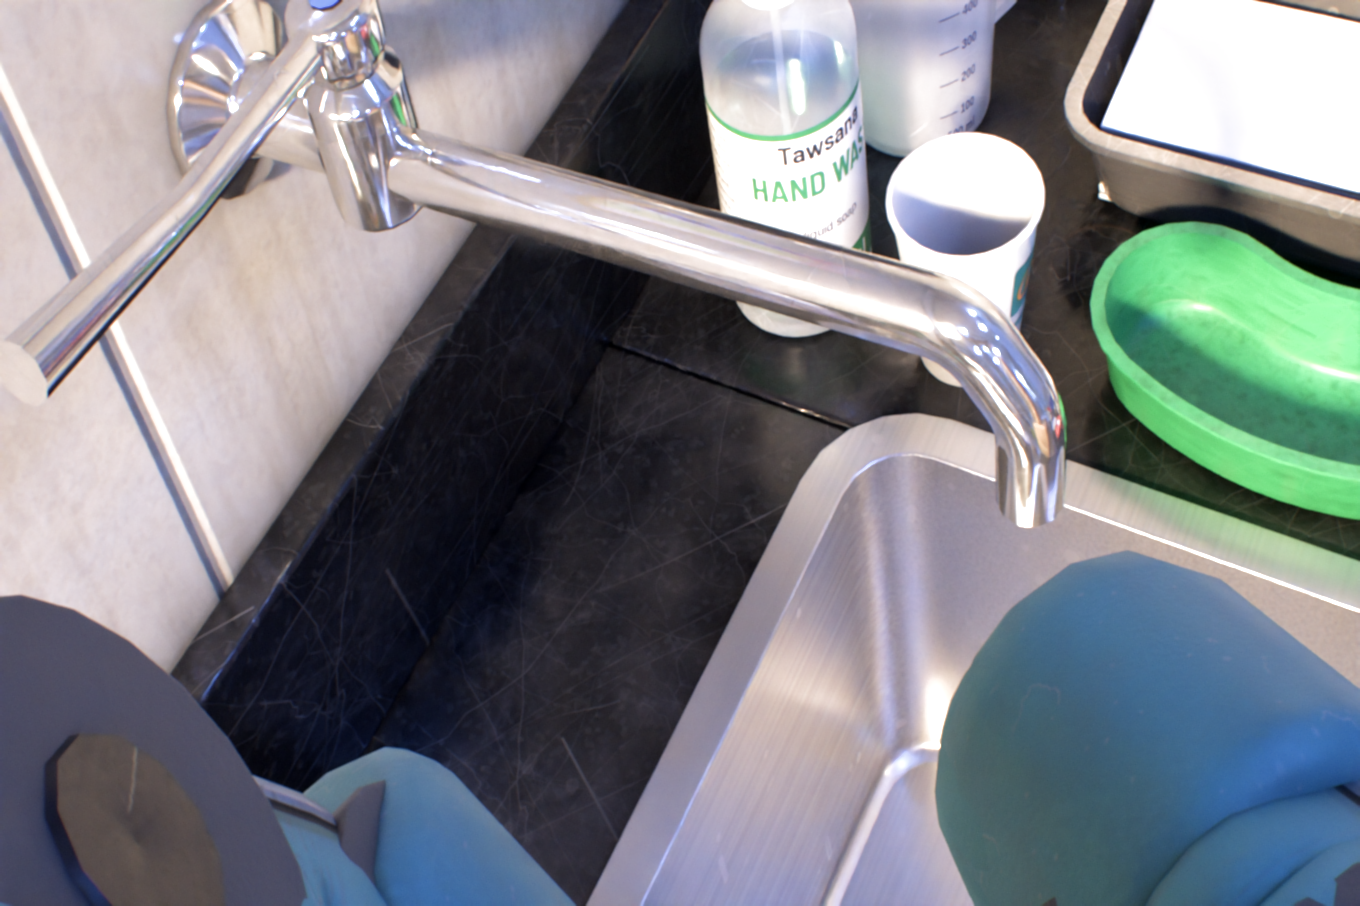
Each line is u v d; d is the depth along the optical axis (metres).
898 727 0.890
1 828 0.068
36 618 0.077
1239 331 0.796
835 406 0.811
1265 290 0.779
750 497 0.788
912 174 0.785
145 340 0.595
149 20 0.563
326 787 0.104
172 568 0.635
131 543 0.612
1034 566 0.789
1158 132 0.820
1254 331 0.792
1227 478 0.748
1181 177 0.809
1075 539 0.766
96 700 0.078
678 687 0.736
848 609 0.811
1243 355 0.789
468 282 0.736
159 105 0.575
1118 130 0.824
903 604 0.841
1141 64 0.848
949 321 0.484
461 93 0.728
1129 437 0.777
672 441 0.813
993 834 0.117
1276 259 0.772
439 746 0.736
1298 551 0.726
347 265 0.686
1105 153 0.811
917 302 0.487
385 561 0.719
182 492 0.630
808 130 0.757
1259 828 0.101
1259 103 0.821
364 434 0.695
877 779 0.892
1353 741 0.106
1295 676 0.109
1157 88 0.837
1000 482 0.514
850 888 0.865
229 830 0.081
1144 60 0.849
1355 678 0.730
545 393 0.806
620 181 0.823
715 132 0.780
